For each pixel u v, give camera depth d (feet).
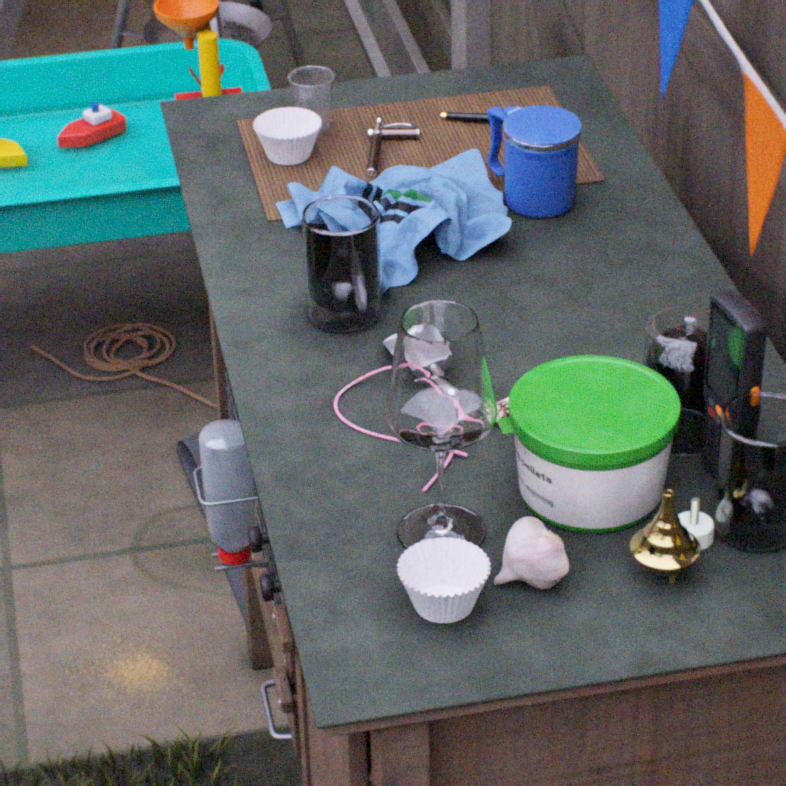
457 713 5.841
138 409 12.144
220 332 7.344
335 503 6.542
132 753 9.813
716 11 8.476
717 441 6.512
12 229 11.172
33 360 12.579
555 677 5.880
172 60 12.495
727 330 6.278
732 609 6.101
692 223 7.892
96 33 16.254
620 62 9.899
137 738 9.948
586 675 5.884
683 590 6.173
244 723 10.018
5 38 15.493
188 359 12.557
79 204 11.154
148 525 11.266
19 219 11.139
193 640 10.507
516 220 7.934
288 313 7.436
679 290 7.512
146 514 11.343
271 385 7.074
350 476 6.654
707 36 8.383
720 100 8.330
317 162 8.315
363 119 8.605
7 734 9.986
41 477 11.630
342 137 8.481
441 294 7.520
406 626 6.066
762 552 6.309
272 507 6.531
